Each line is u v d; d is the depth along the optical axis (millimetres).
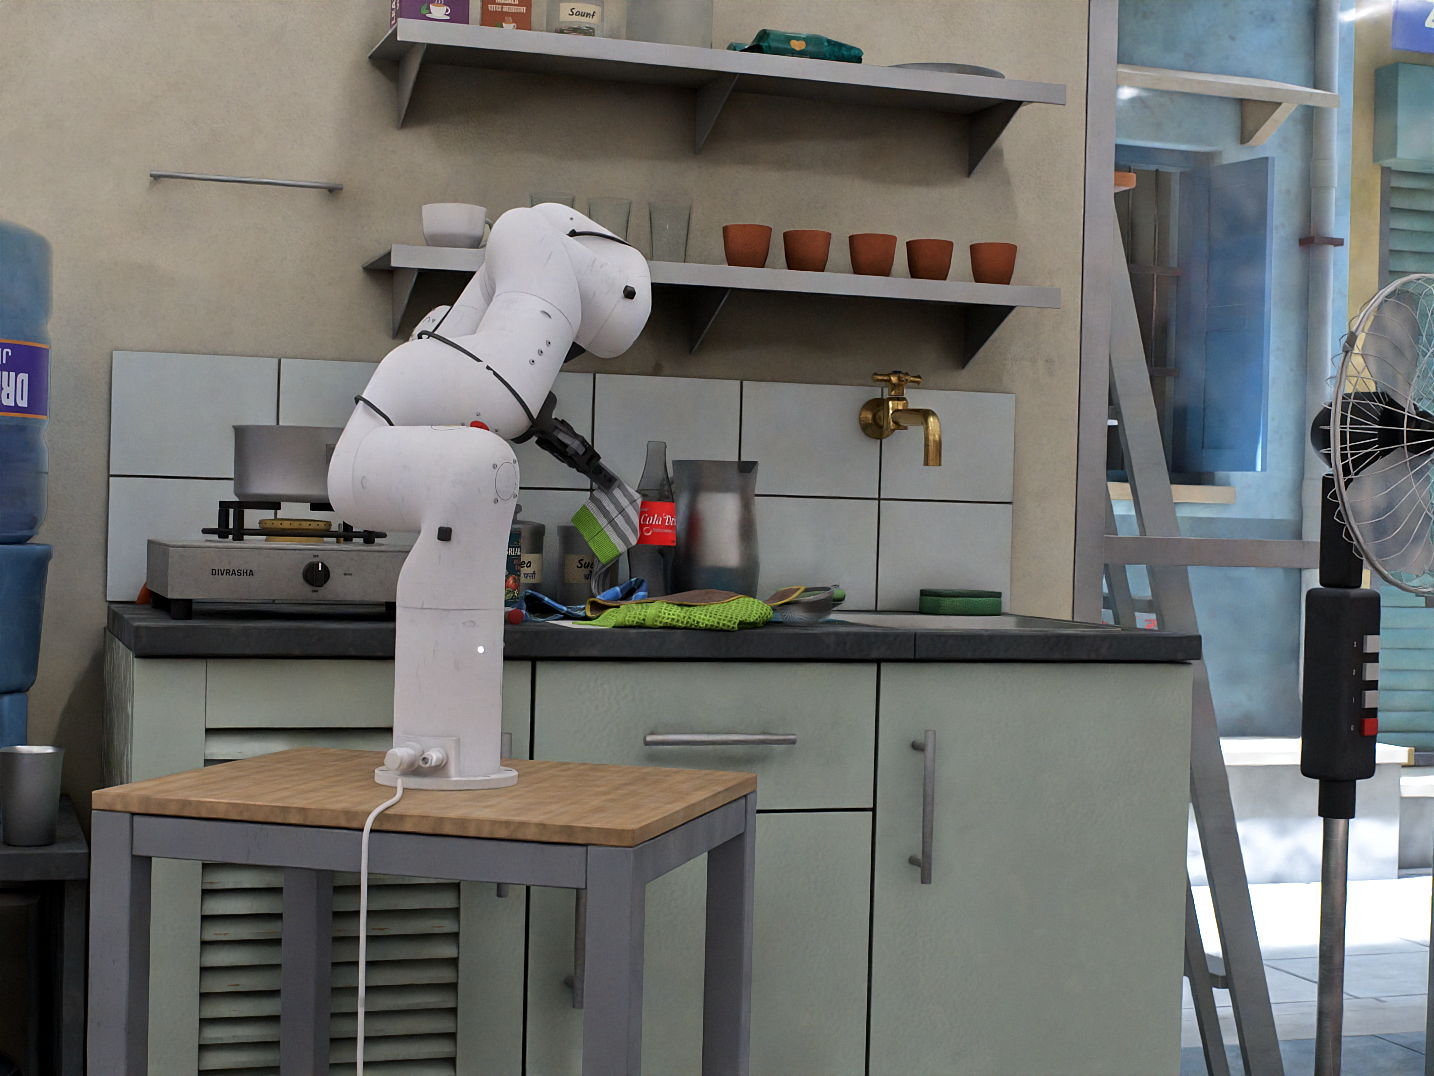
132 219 2605
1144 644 2492
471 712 1893
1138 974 2515
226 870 2186
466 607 1888
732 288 2817
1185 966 3432
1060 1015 2483
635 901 1689
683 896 2334
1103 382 3033
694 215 2834
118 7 2595
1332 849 2837
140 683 2147
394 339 2710
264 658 2187
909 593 2935
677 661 2327
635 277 2174
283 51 2659
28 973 2540
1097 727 2491
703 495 2695
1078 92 3011
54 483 2582
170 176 2586
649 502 2636
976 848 2444
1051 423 3006
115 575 2601
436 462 1885
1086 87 3016
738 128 2851
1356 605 2808
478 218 2595
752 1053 2362
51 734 2586
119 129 2599
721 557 2687
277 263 2662
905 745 2414
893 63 2920
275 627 2174
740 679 2350
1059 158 3003
